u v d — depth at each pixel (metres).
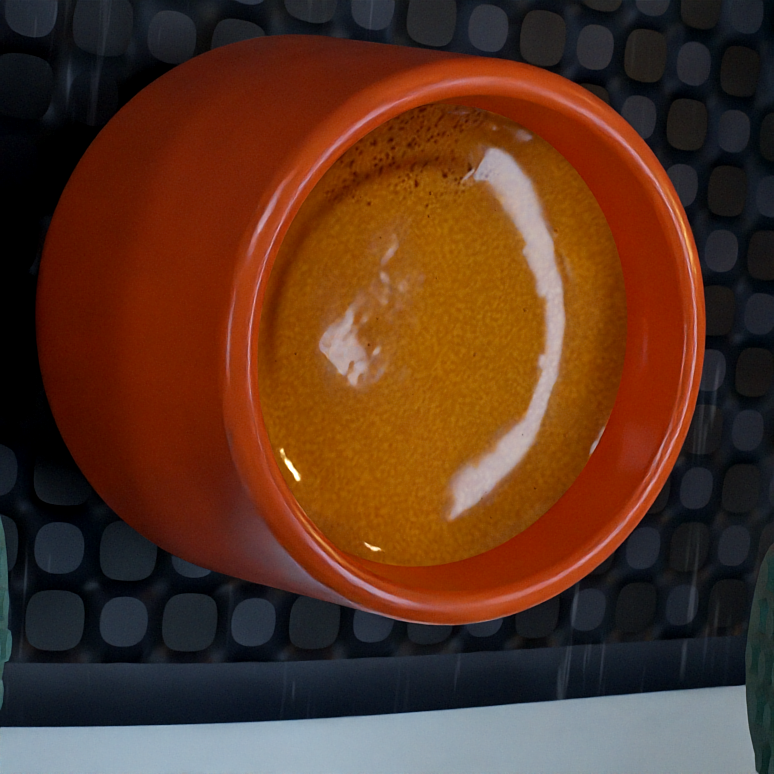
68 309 0.186
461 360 0.187
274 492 0.163
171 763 0.232
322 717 0.240
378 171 0.178
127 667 0.224
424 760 0.253
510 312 0.189
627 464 0.188
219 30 0.220
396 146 0.178
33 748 0.222
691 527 0.270
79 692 0.220
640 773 0.275
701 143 0.263
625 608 0.265
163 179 0.176
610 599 0.264
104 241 0.181
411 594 0.172
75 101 0.211
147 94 0.194
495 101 0.175
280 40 0.197
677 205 0.182
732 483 0.274
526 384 0.191
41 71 0.209
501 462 0.191
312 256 0.176
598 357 0.194
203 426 0.165
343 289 0.179
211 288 0.162
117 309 0.177
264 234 0.159
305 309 0.177
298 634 0.236
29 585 0.215
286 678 0.236
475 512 0.189
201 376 0.163
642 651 0.268
